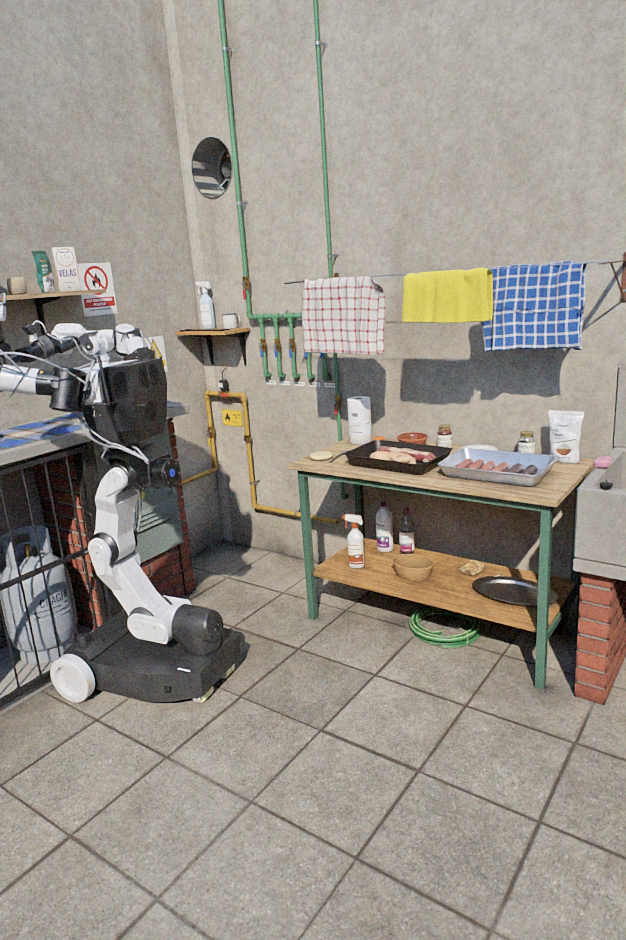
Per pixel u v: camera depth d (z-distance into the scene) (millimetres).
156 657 2670
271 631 3131
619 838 1904
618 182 2444
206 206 3601
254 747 2368
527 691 2571
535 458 2682
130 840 2011
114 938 1716
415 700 2562
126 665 2629
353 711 2523
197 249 3723
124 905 1804
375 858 1891
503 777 2154
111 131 3247
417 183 2884
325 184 3091
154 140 3462
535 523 2995
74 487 2949
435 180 2834
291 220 3310
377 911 1737
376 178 2987
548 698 2522
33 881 1898
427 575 2988
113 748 2415
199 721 2528
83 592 3151
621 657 2663
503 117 2611
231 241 3567
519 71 2535
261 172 3336
